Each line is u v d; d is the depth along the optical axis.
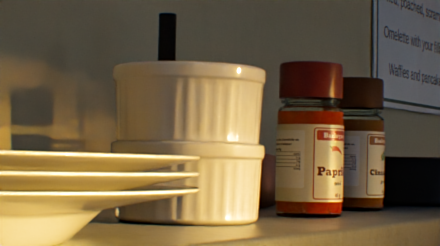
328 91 0.690
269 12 1.045
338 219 0.675
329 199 0.686
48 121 0.760
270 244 0.507
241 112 0.587
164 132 0.576
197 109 0.575
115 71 0.601
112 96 0.825
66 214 0.391
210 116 0.576
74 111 0.785
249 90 0.592
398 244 0.648
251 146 0.589
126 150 0.586
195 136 0.575
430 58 1.426
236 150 0.580
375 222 0.645
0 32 0.716
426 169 0.900
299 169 0.685
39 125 0.751
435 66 1.443
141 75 0.581
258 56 1.025
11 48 0.726
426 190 0.906
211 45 0.951
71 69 0.782
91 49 0.803
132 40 0.848
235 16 0.988
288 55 1.079
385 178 0.913
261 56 1.030
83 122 0.794
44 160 0.338
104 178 0.352
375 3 1.263
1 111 0.717
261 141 1.029
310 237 0.544
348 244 0.584
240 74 0.584
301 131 0.686
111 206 0.394
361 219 0.679
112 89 0.825
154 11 0.875
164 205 0.574
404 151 1.353
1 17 0.717
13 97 0.728
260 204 0.819
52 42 0.764
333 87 0.693
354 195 0.795
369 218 0.694
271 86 1.047
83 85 0.794
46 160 0.338
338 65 0.697
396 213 0.774
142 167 0.397
